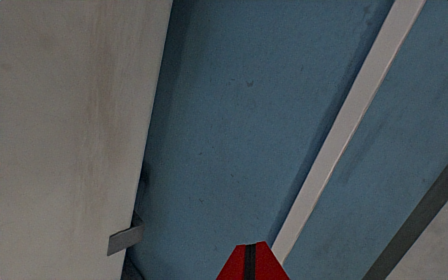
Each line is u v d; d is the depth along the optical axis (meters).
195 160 0.480
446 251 0.246
